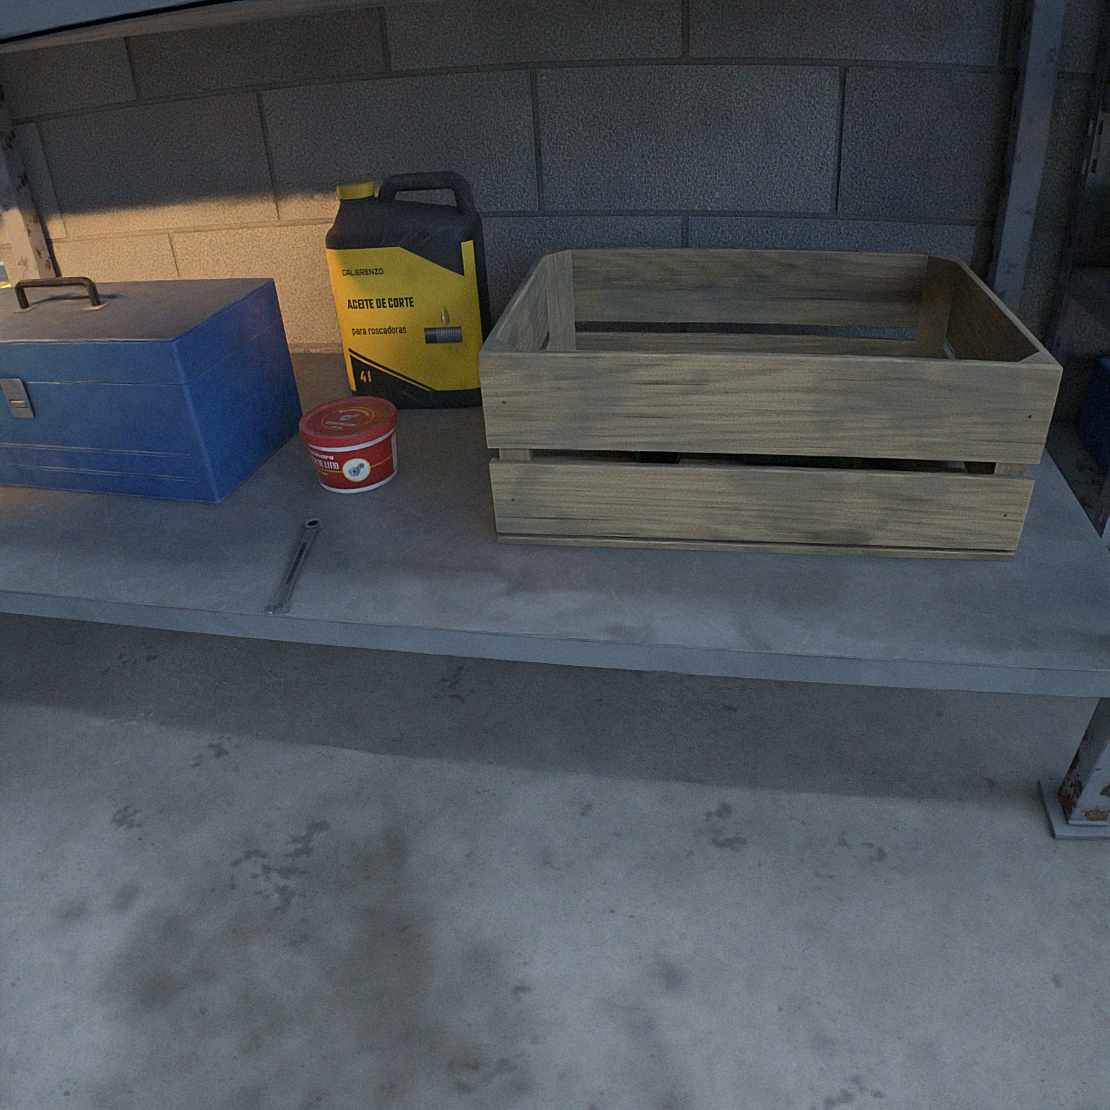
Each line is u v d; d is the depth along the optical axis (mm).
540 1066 611
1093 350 1140
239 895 749
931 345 1009
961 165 1041
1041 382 682
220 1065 613
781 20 985
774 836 780
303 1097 593
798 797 817
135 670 1021
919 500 762
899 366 695
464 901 740
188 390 873
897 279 986
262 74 1123
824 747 868
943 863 739
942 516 767
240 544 877
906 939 679
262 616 780
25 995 658
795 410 731
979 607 730
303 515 920
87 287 944
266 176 1209
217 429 929
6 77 1170
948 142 1028
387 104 1124
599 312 1064
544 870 764
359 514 915
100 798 849
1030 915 684
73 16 496
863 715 902
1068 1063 572
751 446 756
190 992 667
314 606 782
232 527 907
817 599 753
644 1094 589
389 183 1009
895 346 1033
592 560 822
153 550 876
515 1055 620
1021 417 702
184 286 1004
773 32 995
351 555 849
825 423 734
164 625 812
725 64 1031
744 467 774
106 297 997
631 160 1117
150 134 1196
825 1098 575
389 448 953
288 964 690
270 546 871
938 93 997
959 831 766
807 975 660
